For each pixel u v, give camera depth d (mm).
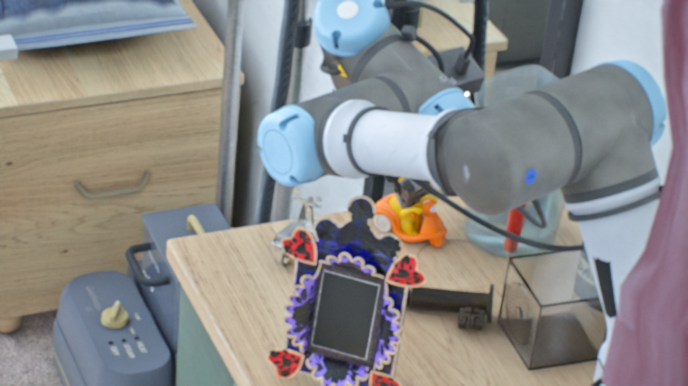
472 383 1632
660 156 1812
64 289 2813
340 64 1537
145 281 2667
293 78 2458
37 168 2801
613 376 628
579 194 1330
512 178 1254
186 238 1782
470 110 1316
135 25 2817
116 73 2822
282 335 1667
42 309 2959
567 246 1465
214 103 2866
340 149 1404
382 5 1526
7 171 2782
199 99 2850
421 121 1345
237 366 1627
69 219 2880
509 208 1273
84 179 2848
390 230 1824
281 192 2564
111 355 2673
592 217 1328
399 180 1766
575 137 1288
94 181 2858
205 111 2868
